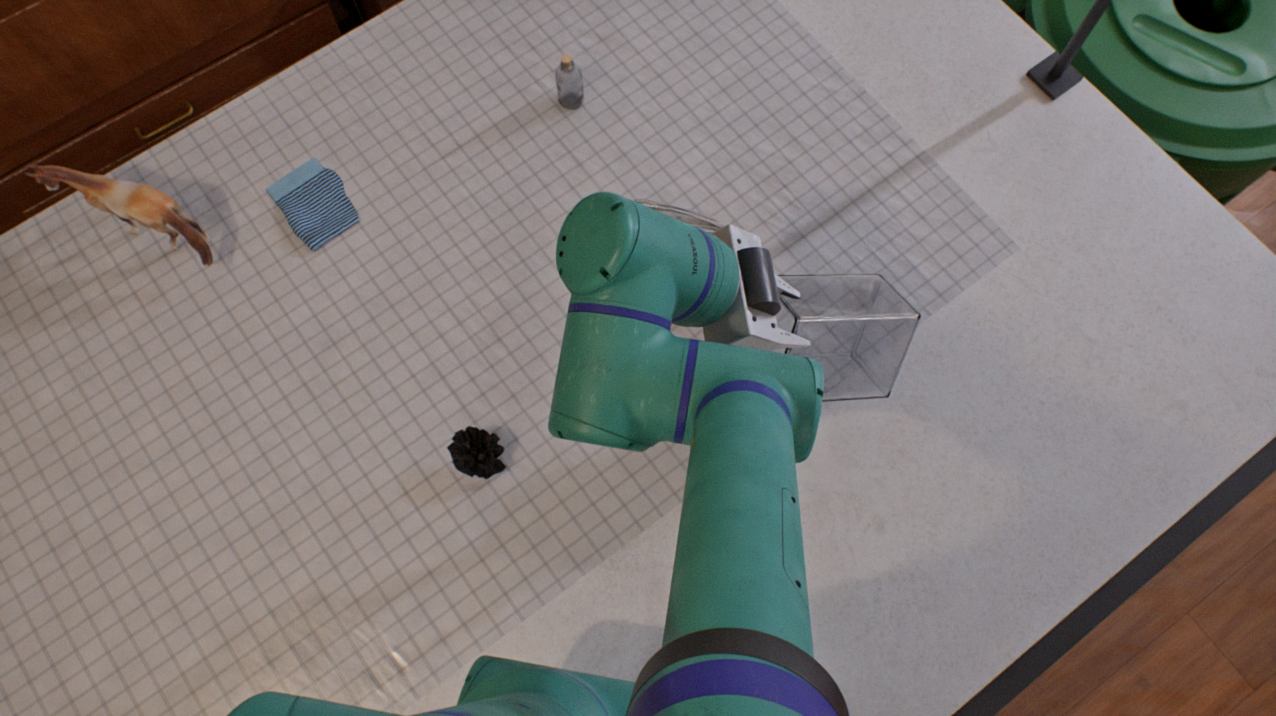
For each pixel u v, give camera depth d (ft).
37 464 4.241
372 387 4.344
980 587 4.026
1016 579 4.036
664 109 4.816
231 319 4.461
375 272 4.534
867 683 3.904
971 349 4.378
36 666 3.956
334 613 4.015
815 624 3.983
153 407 4.323
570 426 2.882
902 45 4.932
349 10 7.753
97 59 5.846
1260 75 5.302
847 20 4.987
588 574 4.060
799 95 4.835
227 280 4.527
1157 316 4.423
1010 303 4.451
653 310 2.927
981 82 4.853
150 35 5.934
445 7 5.037
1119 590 4.026
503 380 4.349
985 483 4.172
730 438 2.408
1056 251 4.537
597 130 4.779
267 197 4.673
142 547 4.114
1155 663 6.618
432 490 4.184
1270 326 4.401
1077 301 4.451
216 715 3.886
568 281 2.967
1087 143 4.730
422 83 4.882
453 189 4.677
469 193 4.669
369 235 4.598
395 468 4.218
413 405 4.314
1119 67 5.367
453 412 4.301
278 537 4.123
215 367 4.383
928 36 4.949
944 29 4.962
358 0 7.098
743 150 4.733
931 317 4.432
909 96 4.830
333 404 4.319
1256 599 6.753
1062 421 4.261
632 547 4.096
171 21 5.943
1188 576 6.810
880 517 4.128
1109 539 4.087
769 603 1.749
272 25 6.451
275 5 6.333
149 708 3.898
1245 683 6.569
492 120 4.805
